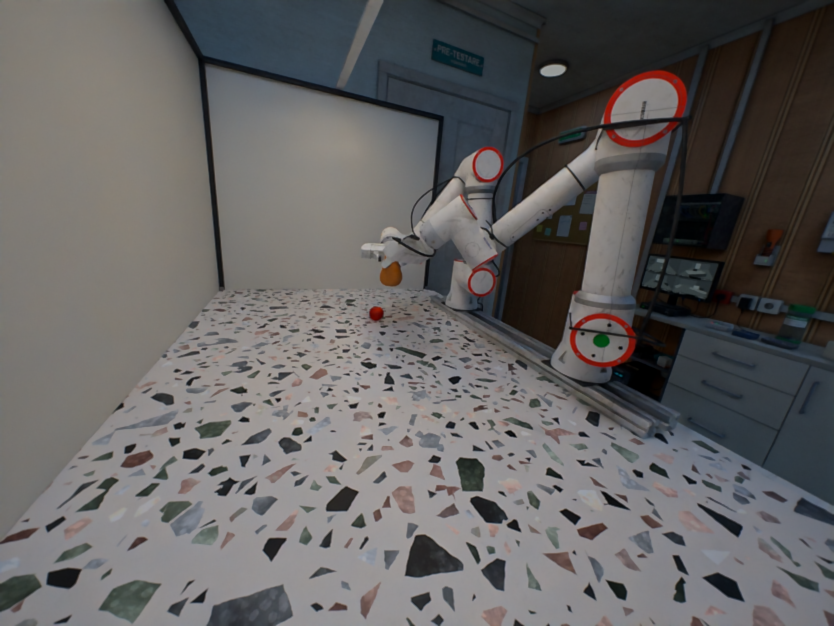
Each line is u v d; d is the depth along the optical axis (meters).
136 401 0.607
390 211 1.694
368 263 1.728
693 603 0.346
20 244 0.384
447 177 2.003
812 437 1.415
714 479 0.535
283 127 1.392
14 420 0.369
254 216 1.446
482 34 1.835
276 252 1.527
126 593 0.311
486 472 0.506
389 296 1.633
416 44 1.705
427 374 0.820
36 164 0.412
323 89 1.395
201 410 0.597
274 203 1.463
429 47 1.736
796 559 0.406
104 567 0.331
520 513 0.438
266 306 1.279
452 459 0.528
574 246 3.009
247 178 1.393
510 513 0.436
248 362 0.800
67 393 0.457
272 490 0.440
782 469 1.505
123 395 0.608
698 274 1.942
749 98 1.859
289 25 1.459
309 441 0.541
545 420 0.662
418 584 0.341
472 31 1.807
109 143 0.584
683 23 1.865
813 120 1.639
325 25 1.515
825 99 1.601
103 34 0.575
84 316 0.500
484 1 1.782
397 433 0.581
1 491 0.350
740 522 0.455
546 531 0.415
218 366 0.767
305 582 0.333
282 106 1.369
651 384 2.412
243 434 0.543
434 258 2.133
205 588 0.320
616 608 0.335
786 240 1.741
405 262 0.861
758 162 1.833
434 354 0.951
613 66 2.391
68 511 0.386
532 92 2.951
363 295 1.606
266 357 0.835
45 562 0.331
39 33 0.424
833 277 1.597
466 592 0.337
